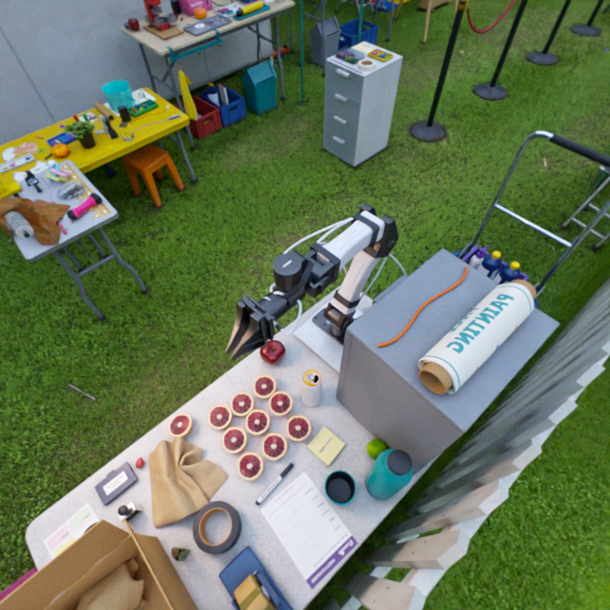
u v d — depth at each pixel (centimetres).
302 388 100.9
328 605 129.2
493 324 68.0
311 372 98.9
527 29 411.9
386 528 152.0
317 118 324.7
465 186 265.9
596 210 241.2
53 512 95.7
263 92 321.1
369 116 260.5
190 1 267.8
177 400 187.7
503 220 249.1
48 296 226.9
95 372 196.8
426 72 366.6
